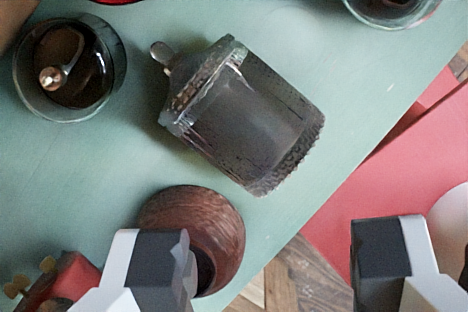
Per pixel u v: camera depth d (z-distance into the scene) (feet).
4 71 1.456
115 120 1.504
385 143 1.863
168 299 0.311
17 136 1.535
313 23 1.378
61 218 1.638
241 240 1.531
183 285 0.341
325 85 1.442
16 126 1.522
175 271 0.314
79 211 1.625
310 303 5.134
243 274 1.690
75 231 1.654
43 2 1.376
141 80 1.456
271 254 1.657
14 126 1.522
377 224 0.317
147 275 0.310
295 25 1.382
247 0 1.361
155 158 1.546
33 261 1.710
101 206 1.615
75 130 1.521
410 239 0.302
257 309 3.901
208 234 1.444
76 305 0.295
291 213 1.598
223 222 1.479
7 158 1.564
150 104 1.482
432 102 4.257
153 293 0.307
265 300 4.100
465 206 1.801
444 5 1.338
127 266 0.318
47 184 1.593
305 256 4.921
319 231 1.990
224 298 1.731
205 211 1.468
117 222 1.634
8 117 1.512
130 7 1.378
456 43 1.377
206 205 1.486
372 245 0.304
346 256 2.029
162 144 1.528
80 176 1.578
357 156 1.519
